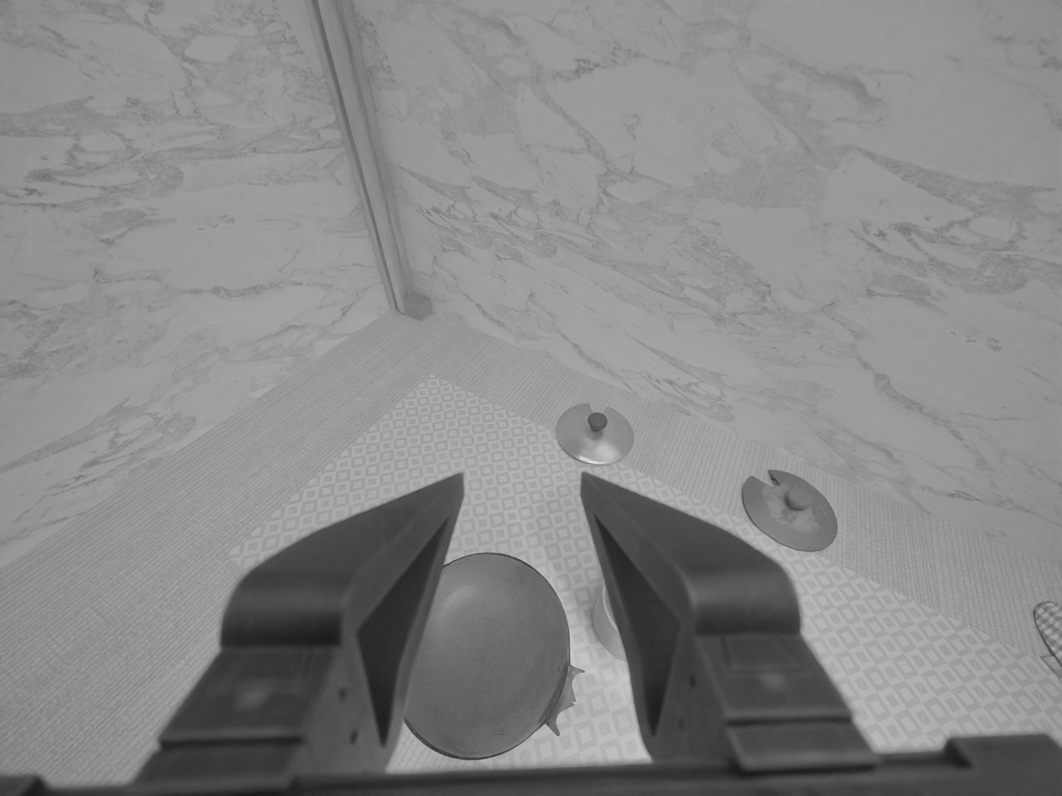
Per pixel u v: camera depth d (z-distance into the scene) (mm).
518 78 458
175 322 500
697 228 464
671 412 654
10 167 349
